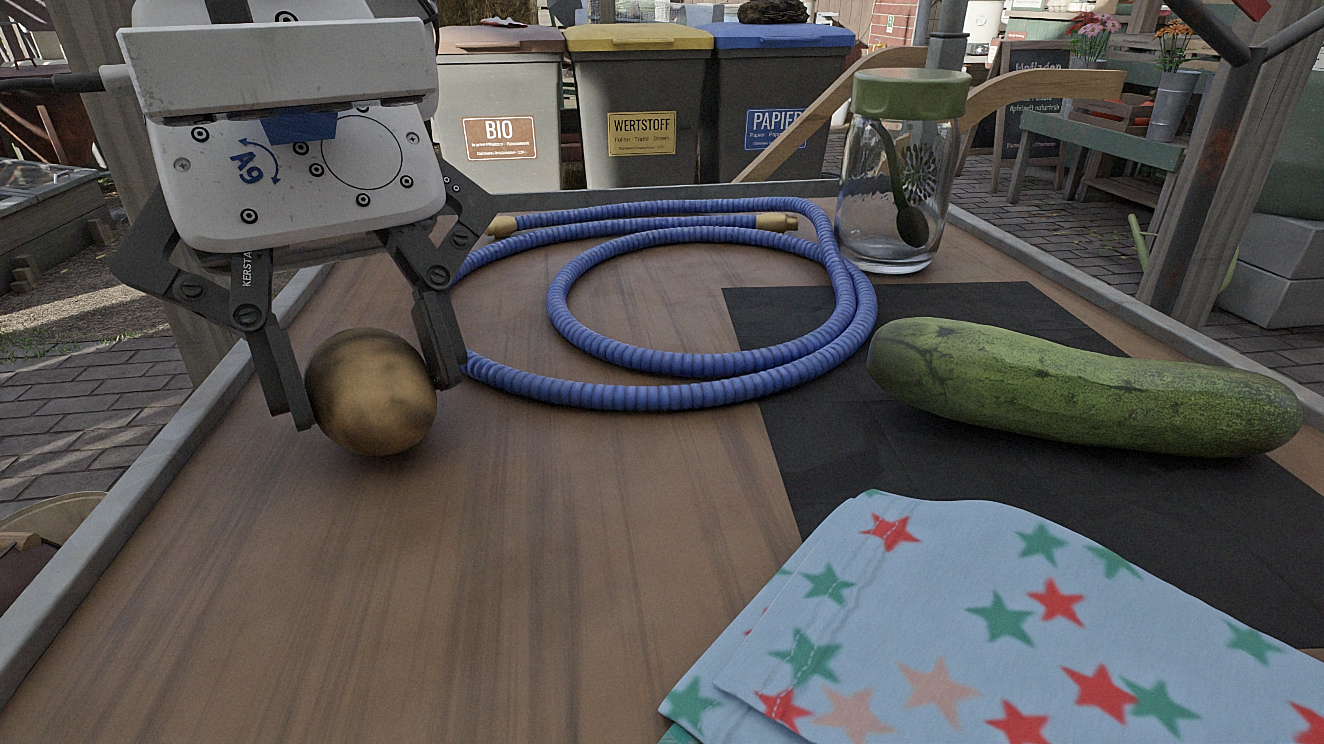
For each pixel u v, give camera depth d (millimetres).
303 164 265
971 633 204
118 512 255
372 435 270
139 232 254
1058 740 175
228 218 254
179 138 249
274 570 240
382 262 512
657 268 497
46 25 3732
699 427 317
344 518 264
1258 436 271
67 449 1805
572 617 221
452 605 226
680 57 2289
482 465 292
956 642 201
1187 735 176
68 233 3101
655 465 292
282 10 267
